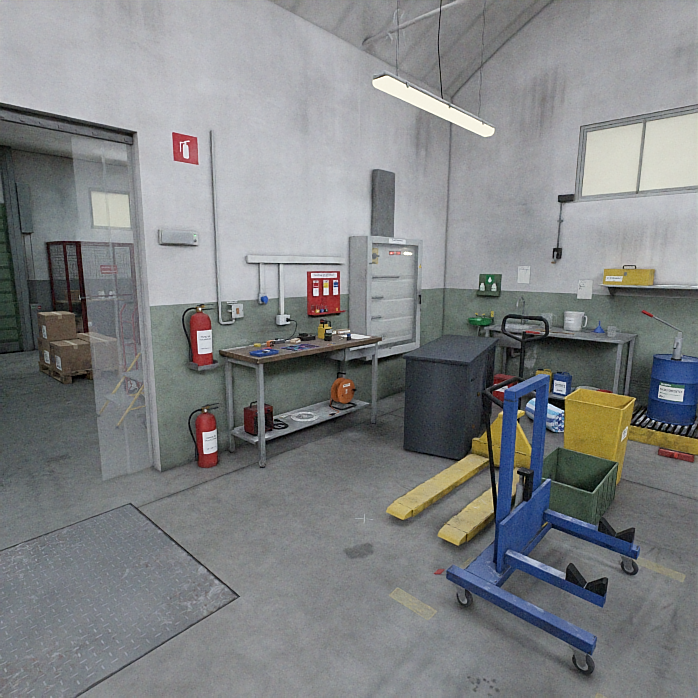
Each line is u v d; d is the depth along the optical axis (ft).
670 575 7.837
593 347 16.697
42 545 8.581
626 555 7.773
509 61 17.489
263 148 12.718
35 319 27.565
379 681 5.810
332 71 14.233
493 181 18.485
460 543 8.411
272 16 12.424
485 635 6.543
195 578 7.702
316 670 5.963
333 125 14.534
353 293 15.848
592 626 6.717
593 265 16.368
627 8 14.776
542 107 16.886
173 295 11.310
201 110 11.269
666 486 11.015
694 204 14.223
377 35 14.387
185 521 9.404
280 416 13.822
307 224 14.232
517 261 18.216
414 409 12.700
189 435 12.098
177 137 10.908
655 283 15.166
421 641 6.432
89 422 15.246
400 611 6.988
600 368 16.623
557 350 17.581
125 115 10.011
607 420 10.317
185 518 9.515
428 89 17.989
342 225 15.373
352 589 7.457
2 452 12.788
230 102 11.815
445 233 20.168
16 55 8.510
